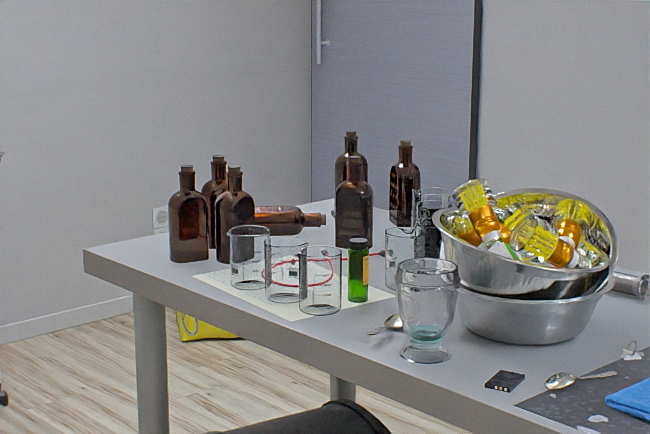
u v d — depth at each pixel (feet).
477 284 5.026
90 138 13.404
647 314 5.592
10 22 12.441
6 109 12.597
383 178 14.682
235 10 14.533
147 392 6.815
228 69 14.629
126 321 13.912
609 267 5.145
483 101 13.436
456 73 13.442
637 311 5.638
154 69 13.847
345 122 15.056
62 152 13.180
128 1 13.420
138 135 13.862
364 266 5.717
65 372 12.241
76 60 13.087
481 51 13.334
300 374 12.198
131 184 13.922
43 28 12.726
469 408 4.561
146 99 13.846
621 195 12.195
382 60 14.342
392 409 11.279
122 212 13.906
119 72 13.513
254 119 15.080
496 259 4.888
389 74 14.289
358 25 14.567
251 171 15.210
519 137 13.116
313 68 15.364
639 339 5.234
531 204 5.630
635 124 11.919
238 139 14.955
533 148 12.988
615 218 12.301
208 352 12.854
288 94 15.412
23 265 13.099
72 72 13.079
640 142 11.909
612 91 12.066
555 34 12.500
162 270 6.334
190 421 10.983
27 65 12.674
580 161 12.526
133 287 6.406
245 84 14.867
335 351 5.142
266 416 11.104
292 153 15.660
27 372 12.238
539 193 5.591
